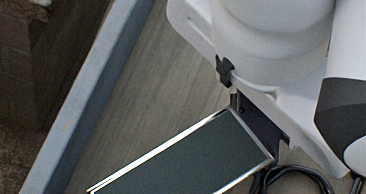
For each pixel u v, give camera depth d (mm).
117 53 910
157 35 984
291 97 791
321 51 746
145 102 949
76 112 853
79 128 865
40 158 831
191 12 830
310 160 932
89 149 922
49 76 1702
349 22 644
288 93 792
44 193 821
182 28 874
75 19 1738
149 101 950
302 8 658
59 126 846
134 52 974
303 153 934
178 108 948
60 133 843
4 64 1611
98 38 889
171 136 934
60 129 845
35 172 825
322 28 714
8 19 1493
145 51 975
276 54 716
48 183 824
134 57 971
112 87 943
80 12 1754
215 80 965
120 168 915
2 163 1747
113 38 890
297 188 917
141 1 934
